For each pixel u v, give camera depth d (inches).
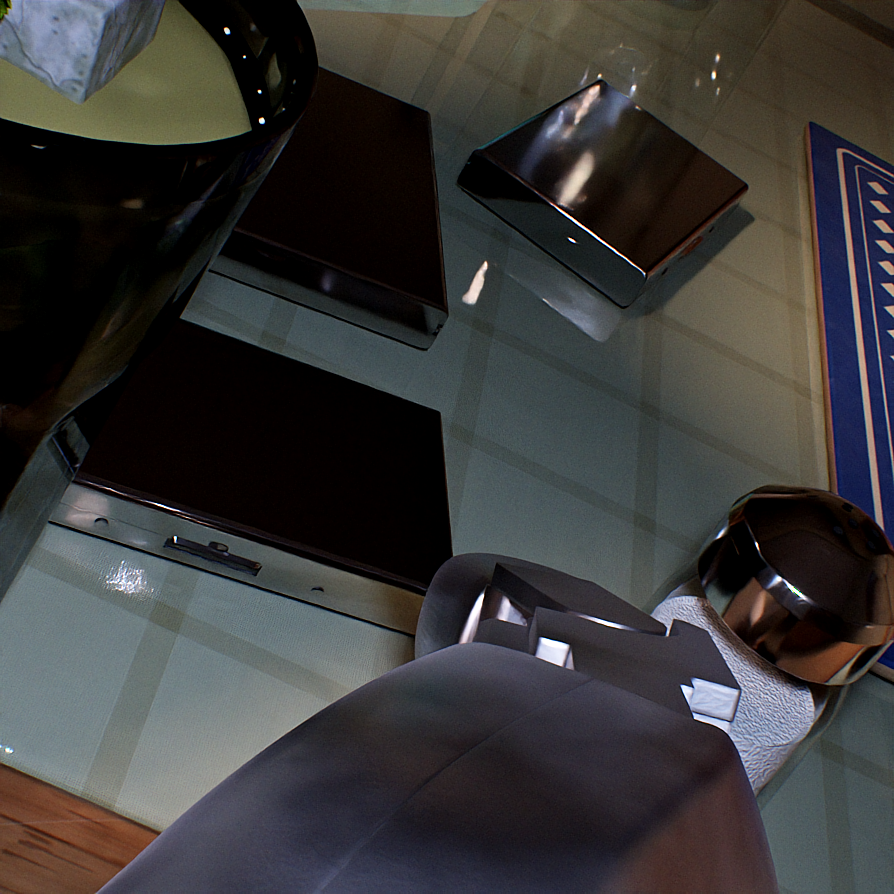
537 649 7.22
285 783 4.96
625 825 4.99
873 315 22.03
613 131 21.67
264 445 14.05
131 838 11.35
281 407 14.52
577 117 21.48
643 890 4.89
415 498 14.46
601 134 21.44
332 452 14.39
